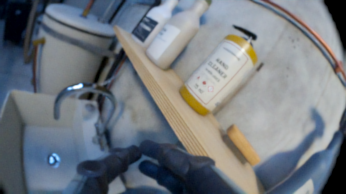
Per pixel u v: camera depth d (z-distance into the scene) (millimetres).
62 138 502
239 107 210
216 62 146
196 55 300
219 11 255
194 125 128
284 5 100
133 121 447
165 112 138
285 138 120
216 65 146
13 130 166
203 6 186
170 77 237
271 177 114
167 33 212
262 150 154
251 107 191
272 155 133
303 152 71
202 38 291
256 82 188
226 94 156
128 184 432
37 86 395
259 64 184
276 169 113
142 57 212
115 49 702
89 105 538
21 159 163
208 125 165
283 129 129
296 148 91
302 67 100
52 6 235
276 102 151
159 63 230
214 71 147
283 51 137
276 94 153
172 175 70
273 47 156
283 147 118
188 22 187
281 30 132
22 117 276
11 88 450
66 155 447
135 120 439
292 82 123
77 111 549
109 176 51
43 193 155
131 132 448
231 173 91
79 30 340
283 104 138
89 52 470
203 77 158
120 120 518
